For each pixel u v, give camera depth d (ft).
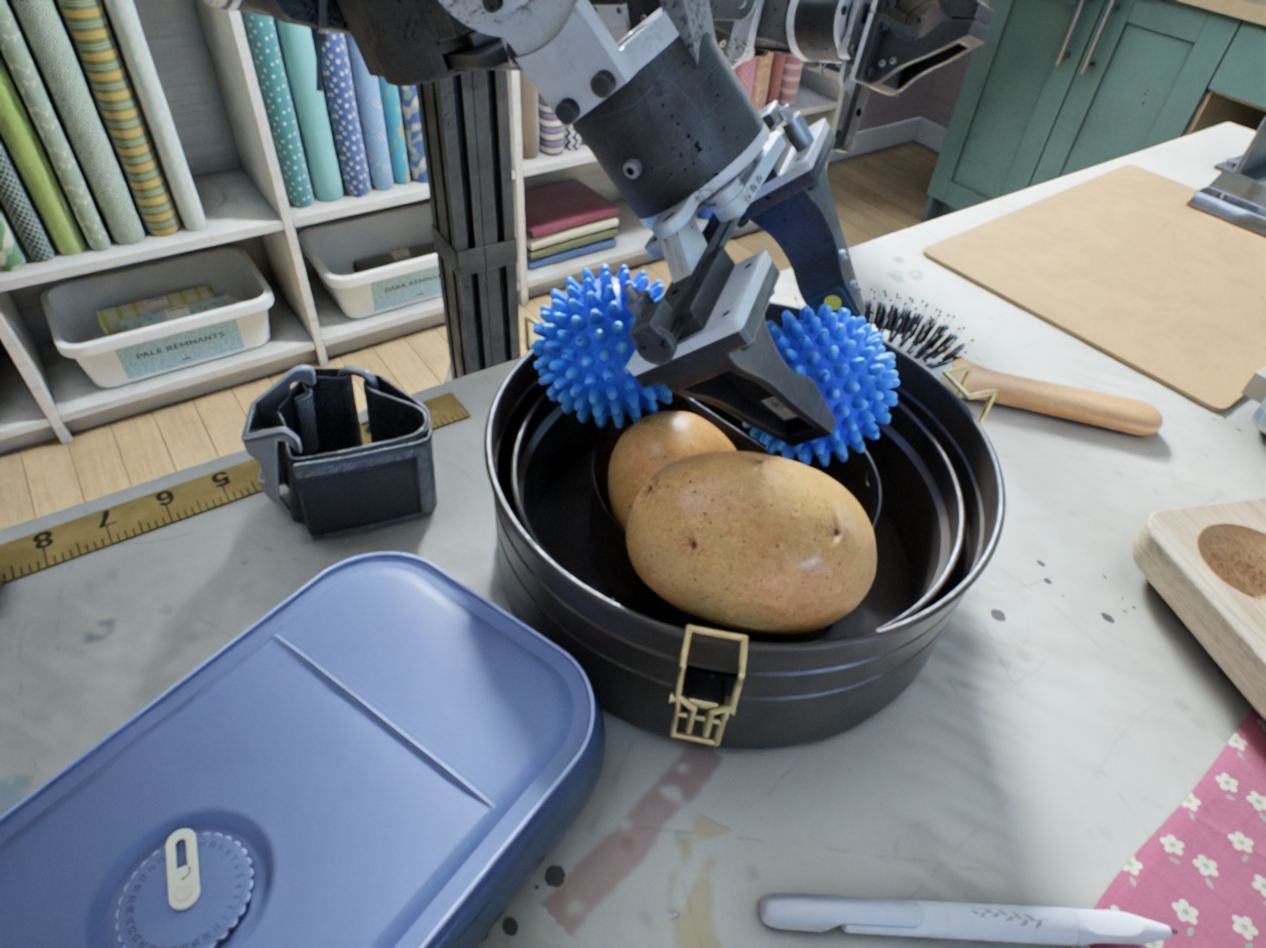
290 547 1.216
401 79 1.044
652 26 0.822
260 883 0.750
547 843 0.846
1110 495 1.416
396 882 0.746
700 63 0.854
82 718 1.001
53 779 0.800
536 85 0.845
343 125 5.374
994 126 7.637
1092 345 1.755
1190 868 0.954
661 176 0.894
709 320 0.838
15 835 0.760
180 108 5.517
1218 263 2.055
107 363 5.422
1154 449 1.516
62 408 5.405
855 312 1.164
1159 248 2.094
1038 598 1.238
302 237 6.379
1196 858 0.963
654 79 0.839
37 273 4.789
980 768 1.030
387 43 1.023
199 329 5.628
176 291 6.130
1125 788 1.023
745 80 7.100
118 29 4.415
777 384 0.907
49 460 5.370
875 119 9.794
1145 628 1.209
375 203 5.724
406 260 6.712
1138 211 2.250
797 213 1.130
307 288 5.810
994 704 1.099
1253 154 2.465
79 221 4.871
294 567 1.189
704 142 0.874
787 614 0.841
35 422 5.296
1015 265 1.978
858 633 1.165
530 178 7.437
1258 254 2.106
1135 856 0.960
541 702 0.888
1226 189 2.300
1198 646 1.192
